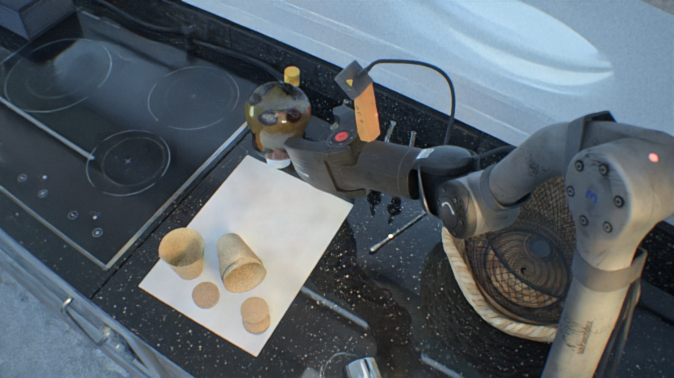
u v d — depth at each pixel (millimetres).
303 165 736
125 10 1165
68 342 1579
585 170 340
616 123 370
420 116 921
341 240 826
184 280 768
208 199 859
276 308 751
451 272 802
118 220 818
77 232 799
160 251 722
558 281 788
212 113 969
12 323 1600
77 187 851
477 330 746
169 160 896
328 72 969
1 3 1041
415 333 740
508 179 466
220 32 1053
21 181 850
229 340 718
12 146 897
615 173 316
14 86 992
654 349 735
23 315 1621
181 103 981
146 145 914
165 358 707
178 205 853
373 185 670
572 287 409
